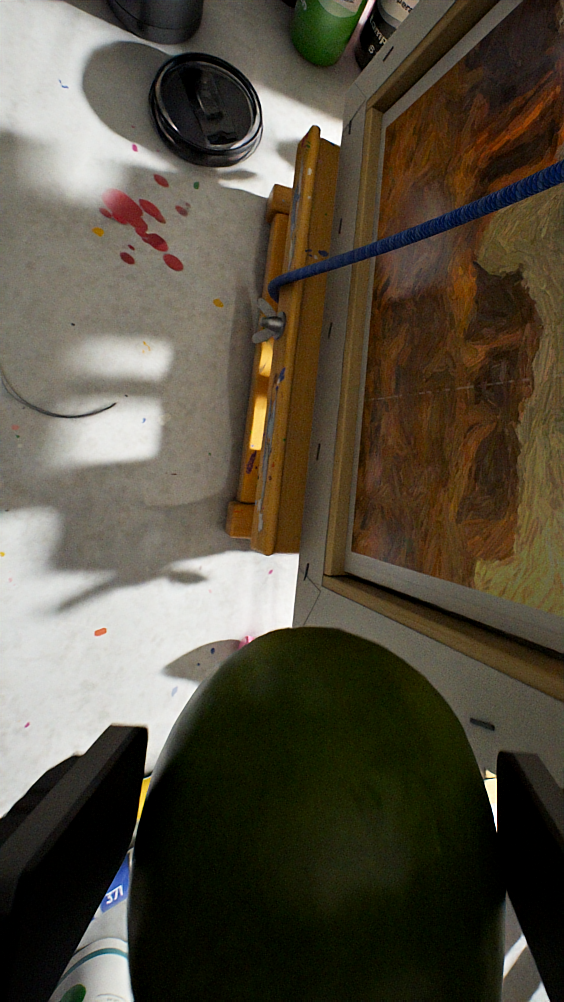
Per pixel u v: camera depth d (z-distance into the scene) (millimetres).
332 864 74
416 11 274
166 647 338
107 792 83
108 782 83
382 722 90
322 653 104
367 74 315
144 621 335
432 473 215
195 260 380
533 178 160
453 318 220
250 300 393
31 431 325
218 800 81
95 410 341
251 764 83
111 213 362
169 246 374
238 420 377
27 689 307
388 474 241
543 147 193
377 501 245
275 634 114
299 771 82
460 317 217
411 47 272
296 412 296
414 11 276
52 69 360
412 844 77
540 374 176
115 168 367
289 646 106
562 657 157
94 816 79
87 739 315
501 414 188
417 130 270
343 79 454
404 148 279
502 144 212
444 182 242
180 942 74
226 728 90
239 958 70
